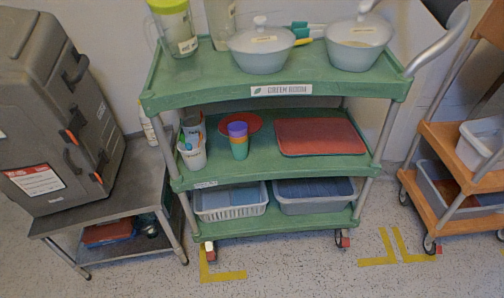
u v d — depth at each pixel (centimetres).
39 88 59.3
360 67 63.4
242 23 80.0
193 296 136.4
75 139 67.7
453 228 124.1
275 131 100.3
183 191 97.5
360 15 57.8
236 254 144.4
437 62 95.8
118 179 104.1
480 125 92.4
